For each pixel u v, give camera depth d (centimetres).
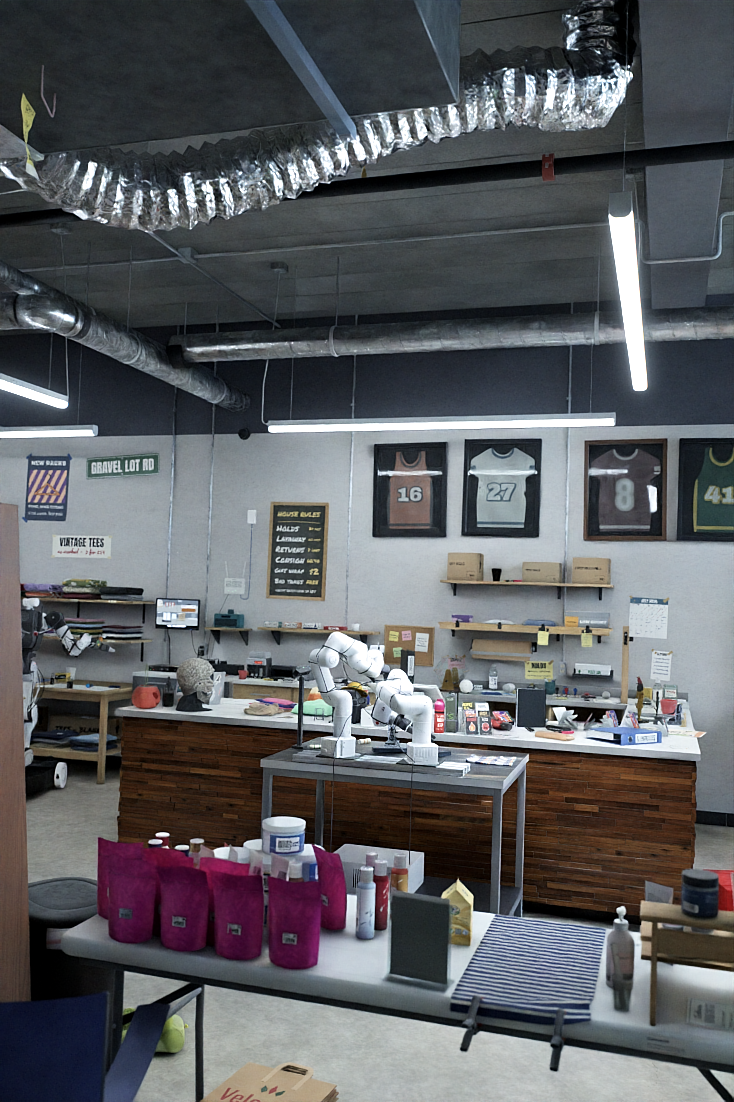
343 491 808.9
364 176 467.6
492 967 226.7
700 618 719.9
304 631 791.5
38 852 577.2
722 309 589.7
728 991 218.2
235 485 838.8
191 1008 369.1
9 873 267.8
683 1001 211.8
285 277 723.0
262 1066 294.5
